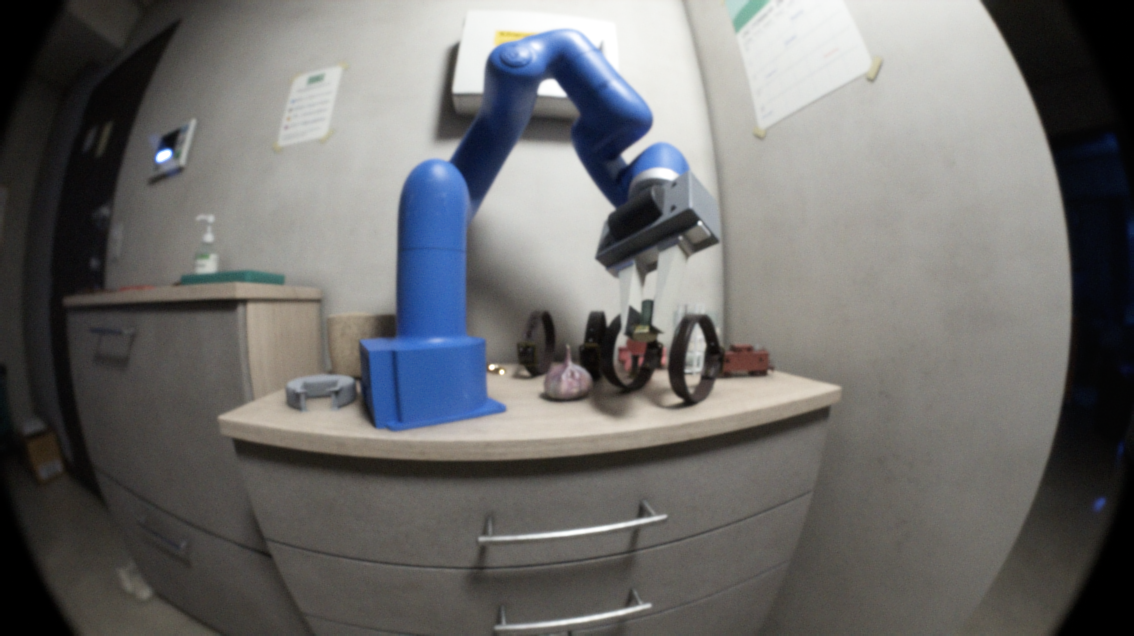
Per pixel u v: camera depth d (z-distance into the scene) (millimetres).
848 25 274
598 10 673
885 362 326
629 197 395
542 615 295
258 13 473
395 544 266
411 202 315
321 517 250
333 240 581
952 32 113
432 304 322
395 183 603
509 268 650
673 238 309
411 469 270
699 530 328
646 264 361
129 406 250
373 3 561
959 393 202
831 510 375
